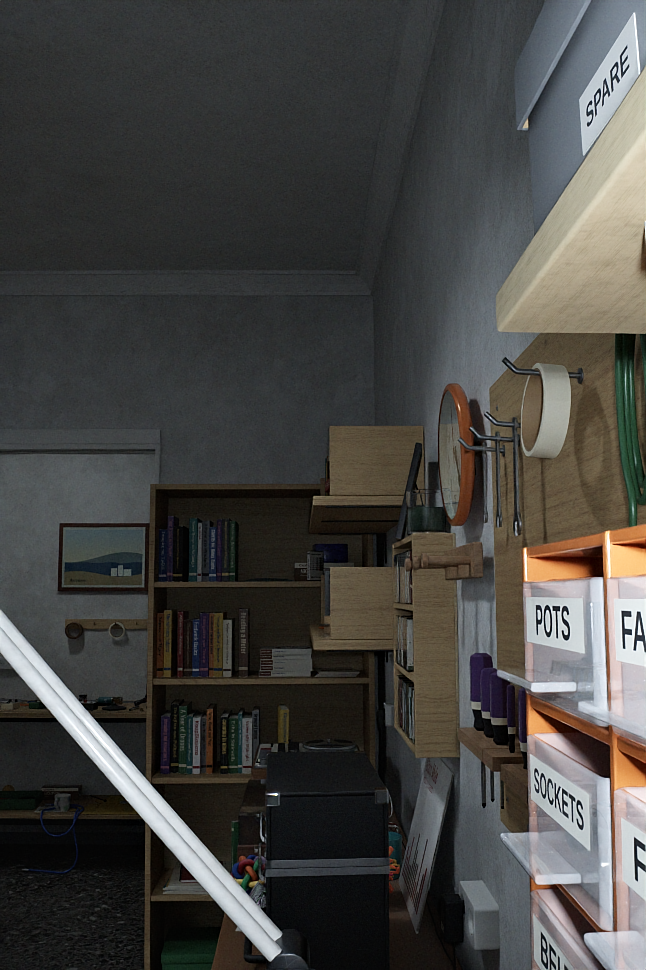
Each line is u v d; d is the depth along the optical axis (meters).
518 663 1.089
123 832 5.240
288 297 3.624
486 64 1.398
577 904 0.268
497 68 1.319
